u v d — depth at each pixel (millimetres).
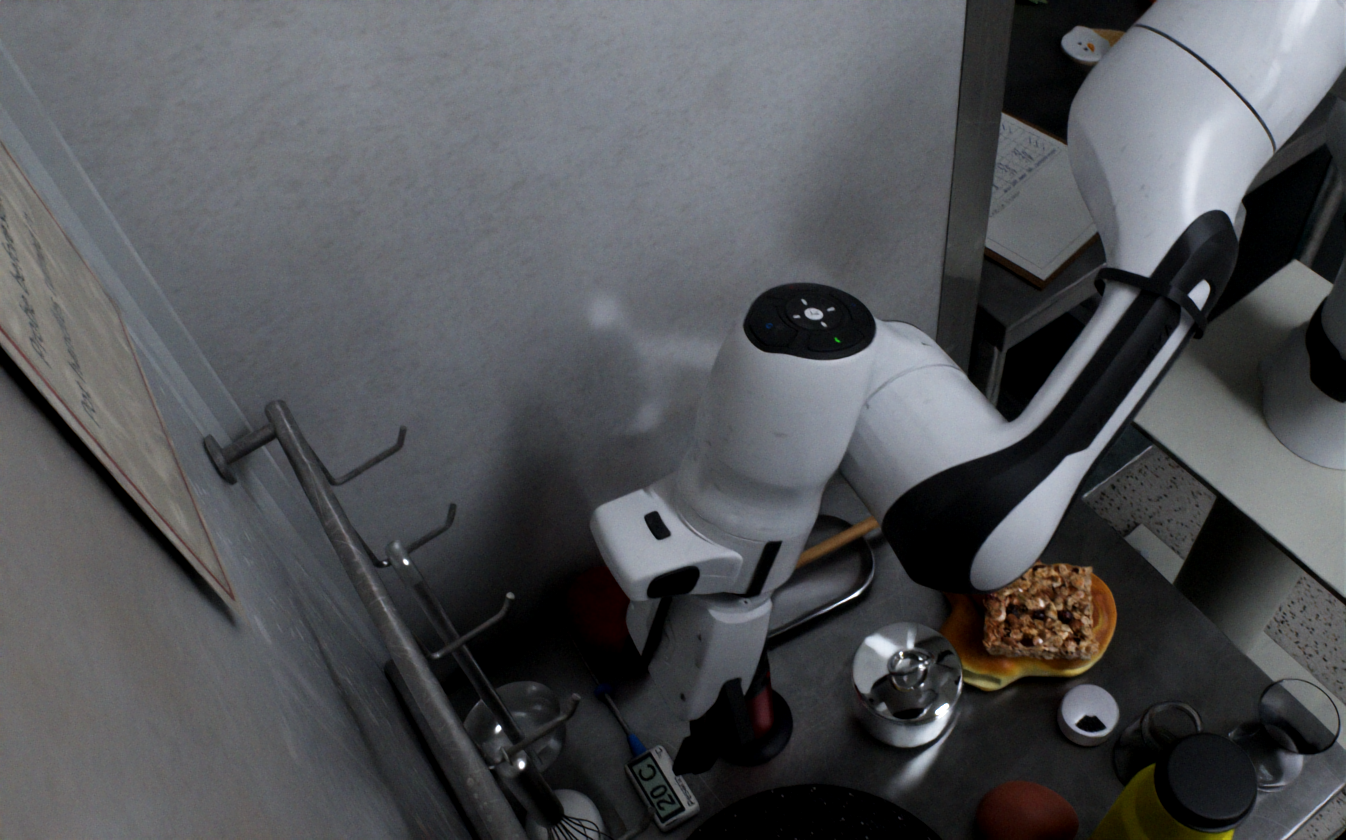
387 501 801
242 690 361
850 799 868
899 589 988
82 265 485
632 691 961
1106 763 867
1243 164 569
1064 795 857
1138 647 923
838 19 733
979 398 627
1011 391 1908
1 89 467
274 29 526
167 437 464
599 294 783
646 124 703
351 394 714
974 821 855
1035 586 897
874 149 845
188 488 446
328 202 610
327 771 422
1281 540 1038
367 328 686
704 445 624
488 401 792
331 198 609
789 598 995
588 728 945
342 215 621
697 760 749
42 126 488
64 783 182
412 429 767
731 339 600
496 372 777
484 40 597
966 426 600
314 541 781
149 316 588
